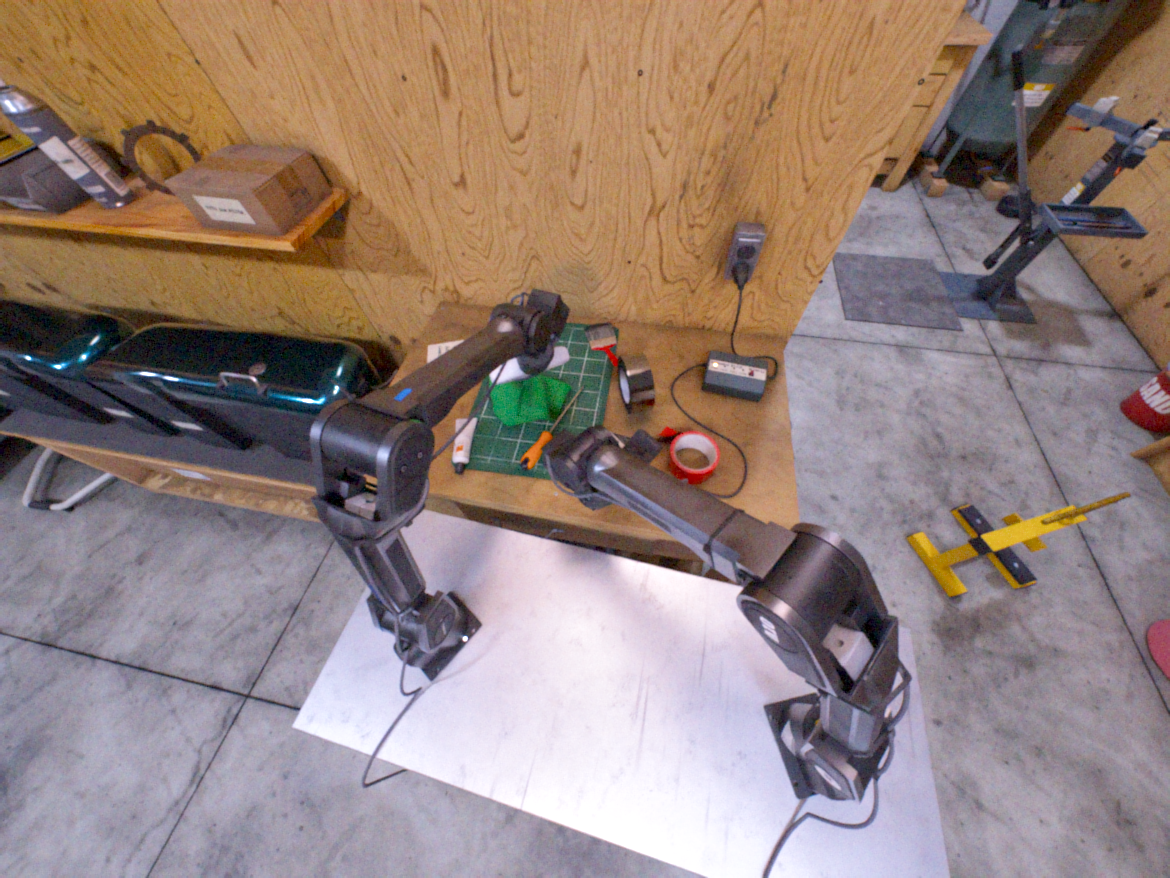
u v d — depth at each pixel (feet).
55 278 4.451
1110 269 7.550
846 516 5.418
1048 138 9.245
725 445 2.695
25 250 4.140
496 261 3.144
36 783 4.130
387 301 3.754
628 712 1.832
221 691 4.522
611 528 2.495
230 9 2.126
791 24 1.786
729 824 1.620
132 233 2.687
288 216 2.544
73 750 4.270
